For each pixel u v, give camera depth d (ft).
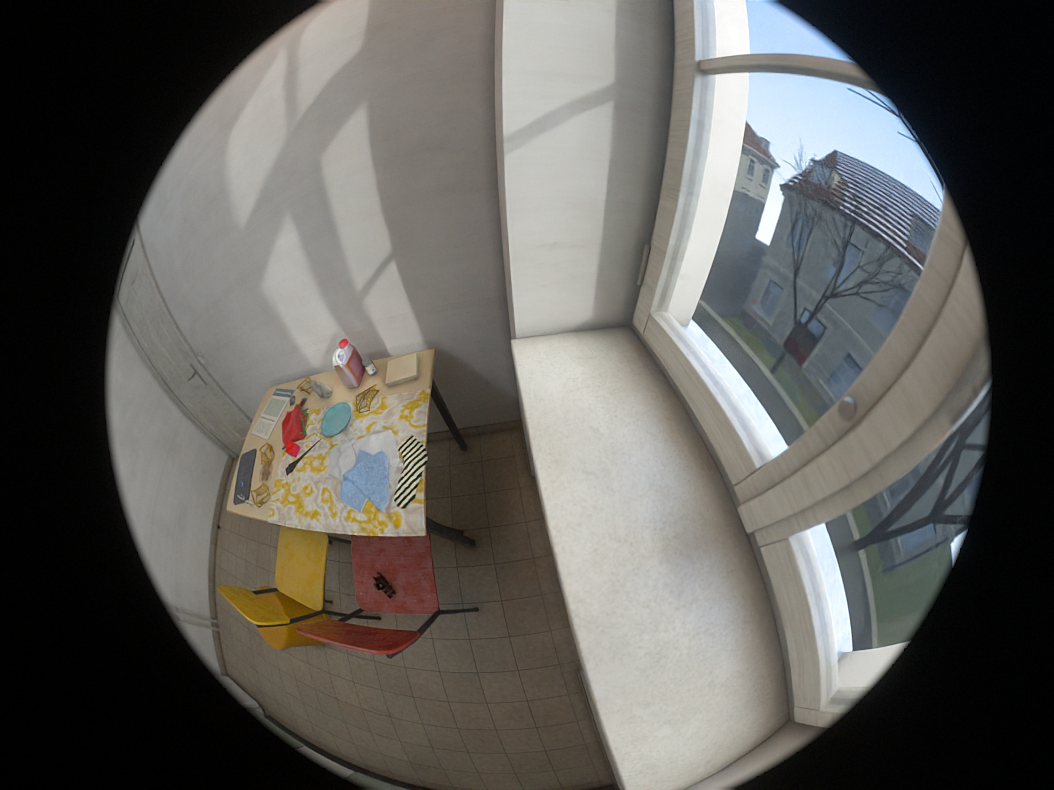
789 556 0.611
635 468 1.316
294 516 1.463
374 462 1.957
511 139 0.951
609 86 0.723
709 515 1.095
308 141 0.844
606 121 0.915
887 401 0.258
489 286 2.809
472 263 2.540
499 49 0.563
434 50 0.649
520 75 0.638
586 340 2.040
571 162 1.114
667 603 0.811
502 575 3.267
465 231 2.244
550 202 1.297
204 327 1.302
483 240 2.371
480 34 0.614
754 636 0.549
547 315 1.956
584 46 0.492
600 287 1.852
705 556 0.945
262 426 2.075
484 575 3.245
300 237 1.555
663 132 0.961
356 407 2.358
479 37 0.643
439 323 3.008
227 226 0.812
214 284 1.106
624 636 0.723
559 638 2.554
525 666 2.189
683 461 1.330
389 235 2.011
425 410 2.454
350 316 2.520
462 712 1.391
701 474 1.265
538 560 3.465
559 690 1.869
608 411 1.577
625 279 1.833
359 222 1.776
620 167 1.162
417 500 1.827
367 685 1.288
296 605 1.537
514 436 5.041
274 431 2.075
